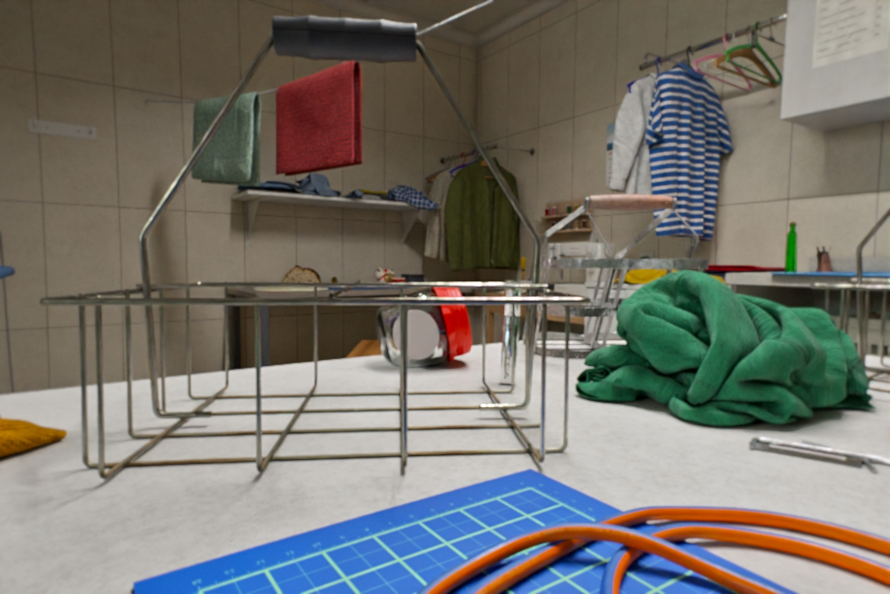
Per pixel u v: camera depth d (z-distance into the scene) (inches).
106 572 9.61
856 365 20.65
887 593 9.22
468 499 12.18
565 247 117.89
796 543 10.24
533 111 142.44
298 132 77.47
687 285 21.61
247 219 127.08
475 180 137.11
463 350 27.90
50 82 106.39
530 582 9.09
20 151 104.39
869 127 84.03
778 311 20.34
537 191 141.95
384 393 21.86
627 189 97.58
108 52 111.18
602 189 124.72
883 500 12.76
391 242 148.37
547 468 14.28
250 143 85.57
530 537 9.67
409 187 136.86
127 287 114.71
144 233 17.31
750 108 97.86
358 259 143.20
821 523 10.98
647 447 16.00
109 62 111.33
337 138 71.24
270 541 10.56
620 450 15.71
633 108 95.35
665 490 13.02
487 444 16.11
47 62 106.04
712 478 13.79
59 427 17.82
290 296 107.91
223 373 26.15
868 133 84.13
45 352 107.84
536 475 13.57
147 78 115.01
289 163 78.83
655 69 113.05
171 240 118.75
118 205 113.17
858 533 10.64
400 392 21.41
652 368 21.28
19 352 105.71
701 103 95.34
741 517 11.37
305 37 16.99
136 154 114.49
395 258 149.30
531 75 142.75
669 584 9.11
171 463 14.42
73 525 11.30
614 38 121.20
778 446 16.28
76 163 109.06
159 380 24.64
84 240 110.31
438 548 10.12
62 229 108.32
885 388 24.12
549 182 138.34
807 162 90.74
